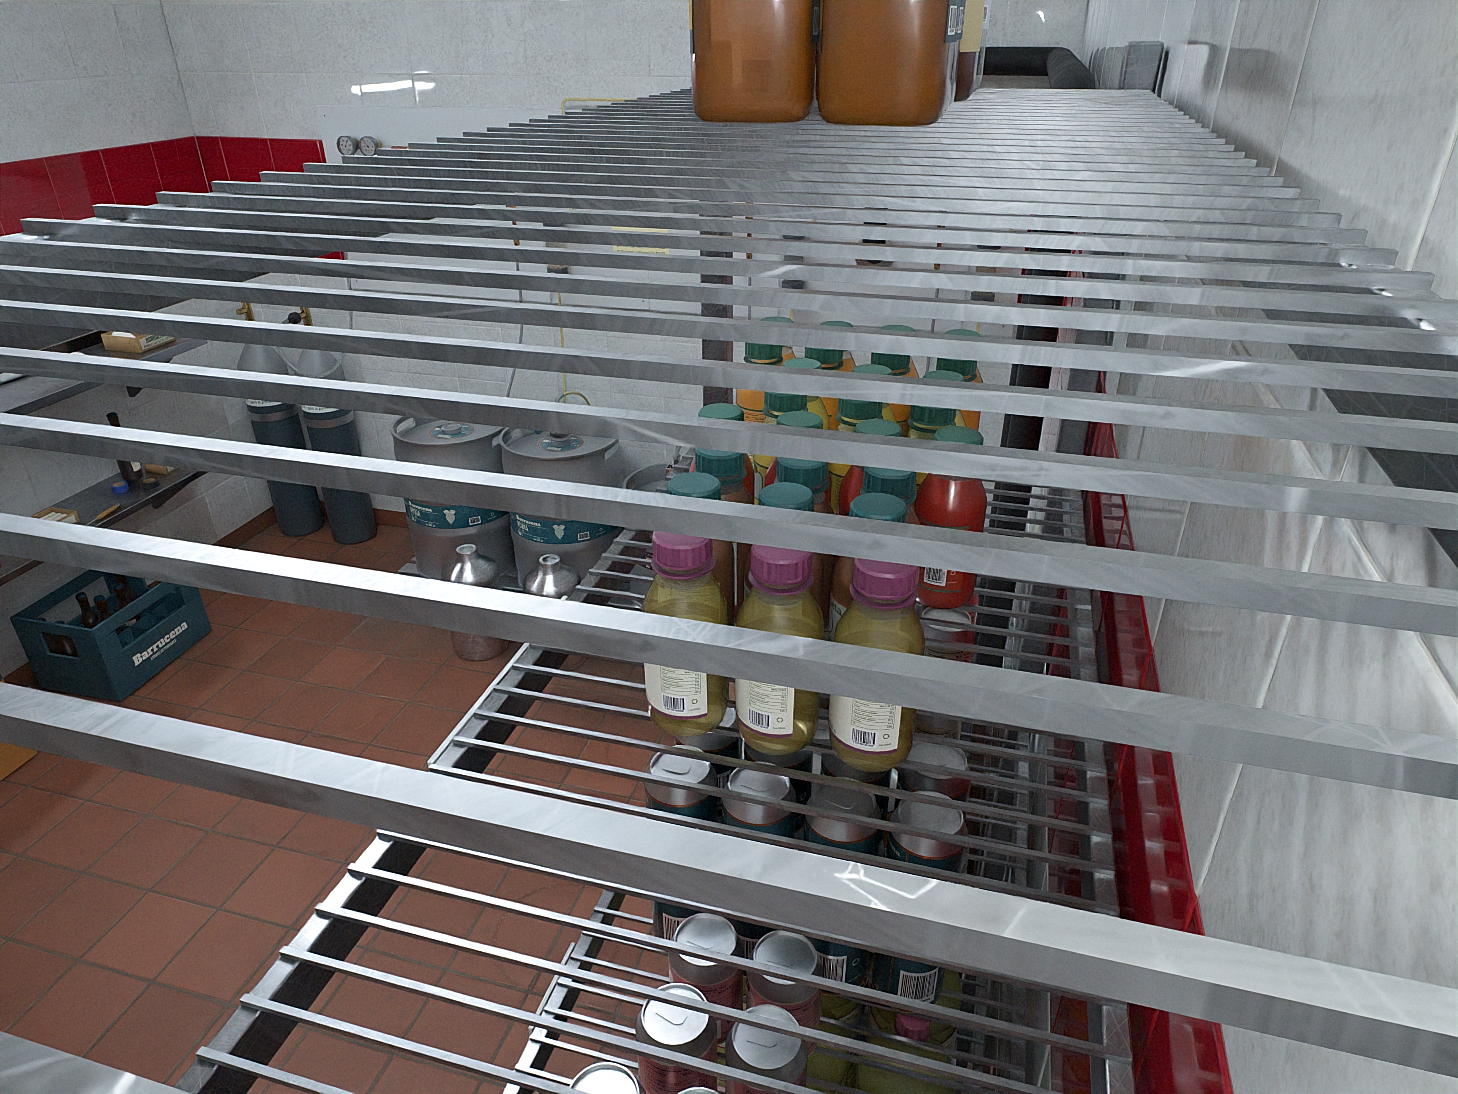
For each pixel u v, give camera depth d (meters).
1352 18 0.372
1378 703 0.270
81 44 2.876
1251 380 0.187
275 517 3.939
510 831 0.080
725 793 0.615
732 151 0.487
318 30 3.014
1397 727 0.257
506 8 2.825
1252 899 0.351
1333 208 0.364
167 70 3.173
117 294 0.354
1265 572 0.115
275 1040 0.500
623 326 0.219
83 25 2.874
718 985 0.814
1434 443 0.156
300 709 2.869
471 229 0.315
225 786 0.088
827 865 0.076
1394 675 0.262
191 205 0.382
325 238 0.298
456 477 0.141
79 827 2.453
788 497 0.656
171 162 3.235
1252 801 0.366
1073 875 0.778
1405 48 0.315
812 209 0.340
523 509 0.139
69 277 0.257
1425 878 0.232
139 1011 1.995
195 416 3.472
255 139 3.254
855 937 0.074
